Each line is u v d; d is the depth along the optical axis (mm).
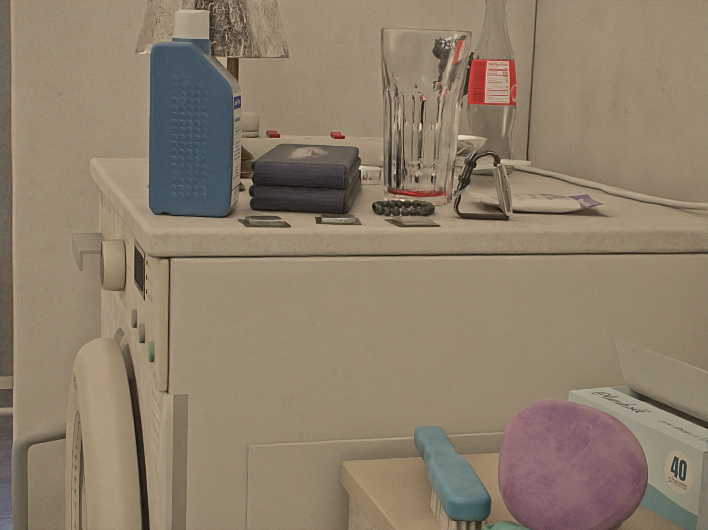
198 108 1029
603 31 1539
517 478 806
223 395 1015
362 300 1034
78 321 1626
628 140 1482
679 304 1117
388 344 1047
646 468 789
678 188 1375
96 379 1213
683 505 909
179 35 1040
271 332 1017
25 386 1623
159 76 1026
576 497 791
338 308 1029
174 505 1021
